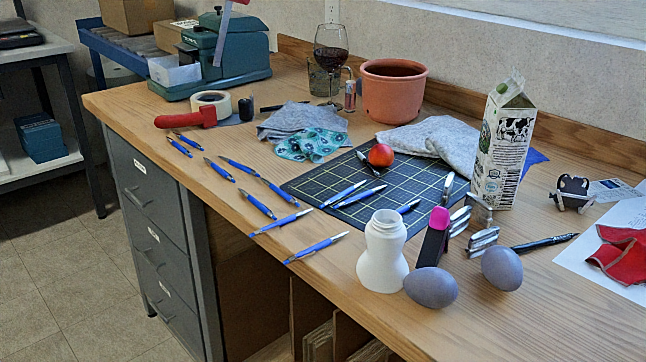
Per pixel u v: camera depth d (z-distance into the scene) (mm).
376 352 1175
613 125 1113
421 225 899
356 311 738
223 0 2146
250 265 1411
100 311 1944
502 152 877
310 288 1359
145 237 1572
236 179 1048
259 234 871
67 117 2801
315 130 1217
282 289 1551
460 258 821
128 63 1936
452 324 694
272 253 882
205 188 1016
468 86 1364
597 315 710
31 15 2498
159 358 1747
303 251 818
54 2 2544
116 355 1758
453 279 701
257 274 1446
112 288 2059
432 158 1131
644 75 1035
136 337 1830
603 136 1107
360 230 888
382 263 717
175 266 1433
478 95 1314
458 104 1371
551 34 1150
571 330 685
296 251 835
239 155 1145
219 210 995
